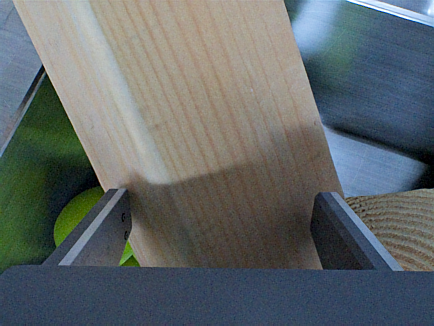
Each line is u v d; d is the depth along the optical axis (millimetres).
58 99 203
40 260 241
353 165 351
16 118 177
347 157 353
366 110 308
